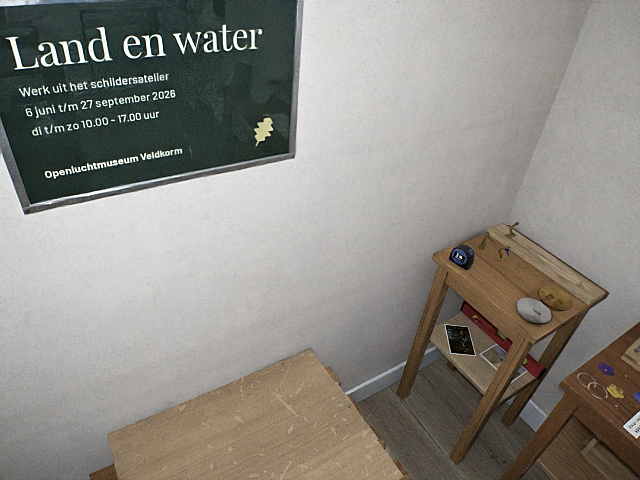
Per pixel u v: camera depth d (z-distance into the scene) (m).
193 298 1.044
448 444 1.747
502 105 1.267
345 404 1.262
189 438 1.139
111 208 0.805
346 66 0.906
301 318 1.325
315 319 1.368
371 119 1.026
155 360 1.092
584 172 1.379
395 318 1.650
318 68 0.874
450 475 1.644
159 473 1.059
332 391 1.294
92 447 1.149
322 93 0.913
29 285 0.800
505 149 1.406
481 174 1.412
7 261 0.752
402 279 1.515
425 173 1.251
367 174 1.125
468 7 0.989
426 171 1.249
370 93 0.981
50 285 0.824
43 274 0.803
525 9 1.092
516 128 1.373
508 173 1.501
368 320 1.549
